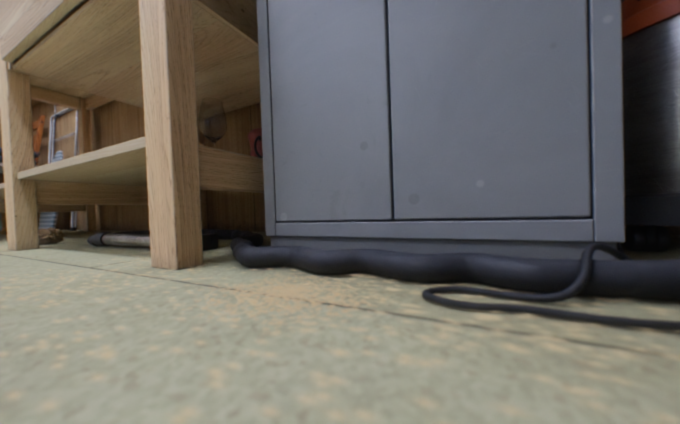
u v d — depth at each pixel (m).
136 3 0.520
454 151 0.336
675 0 0.357
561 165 0.288
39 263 0.512
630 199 0.399
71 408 0.117
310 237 0.450
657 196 0.376
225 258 0.495
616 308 0.205
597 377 0.126
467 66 0.327
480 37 0.319
